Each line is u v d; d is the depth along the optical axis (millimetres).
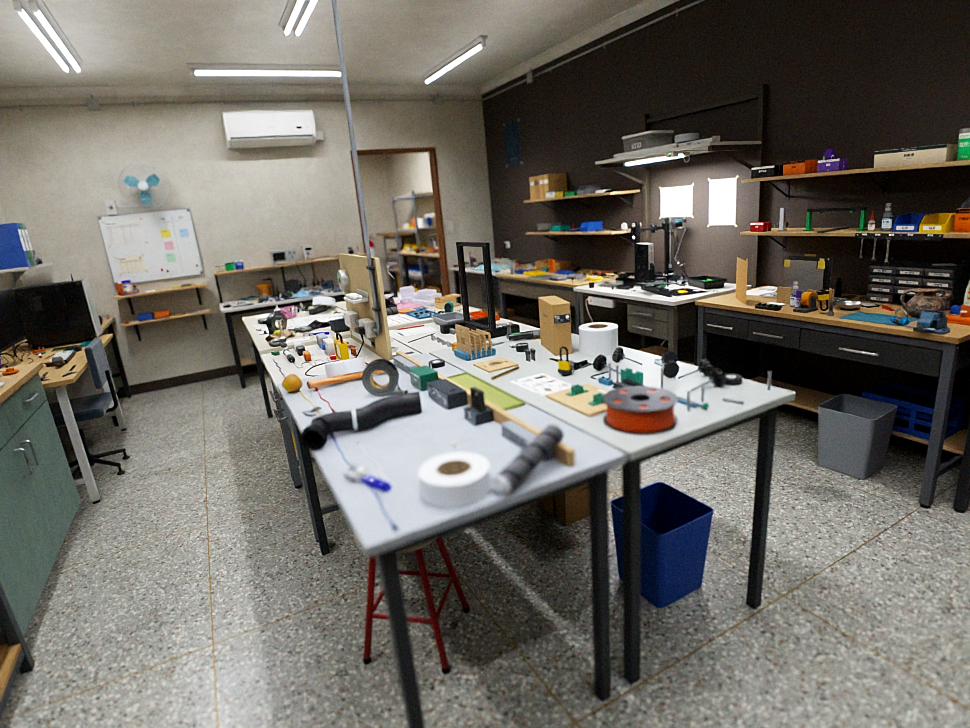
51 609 2087
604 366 1916
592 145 4549
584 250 4940
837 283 2865
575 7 3699
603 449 1327
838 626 1675
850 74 2692
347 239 5630
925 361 2114
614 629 1766
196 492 2979
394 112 5578
